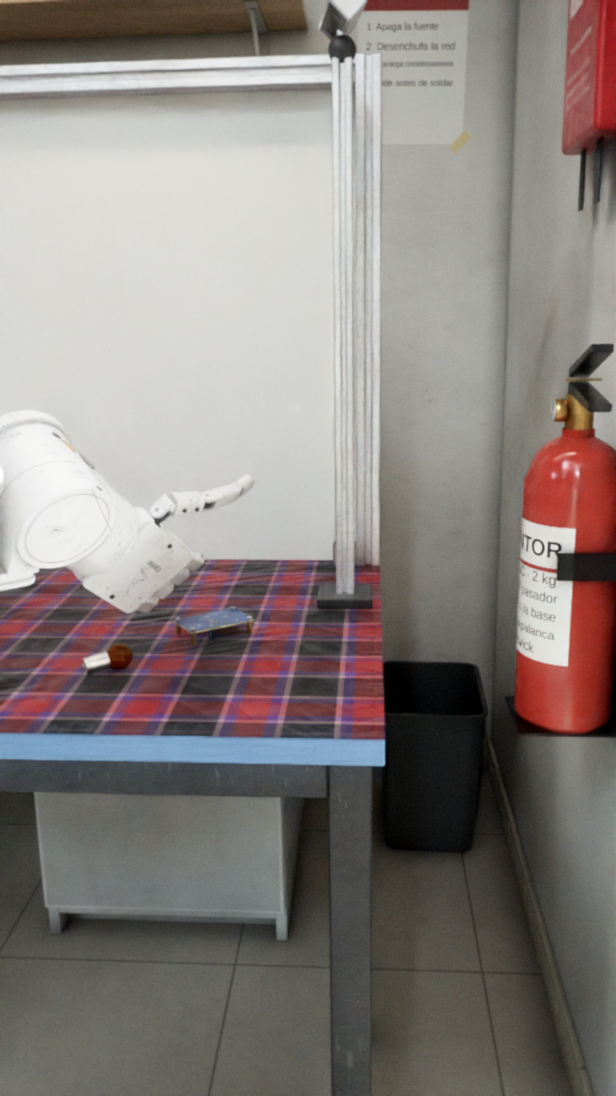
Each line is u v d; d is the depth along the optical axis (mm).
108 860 1505
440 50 1754
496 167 1800
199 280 1113
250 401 1145
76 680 811
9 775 731
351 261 921
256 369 1135
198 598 1039
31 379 1157
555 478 931
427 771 1734
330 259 1096
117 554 715
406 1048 1312
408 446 1948
